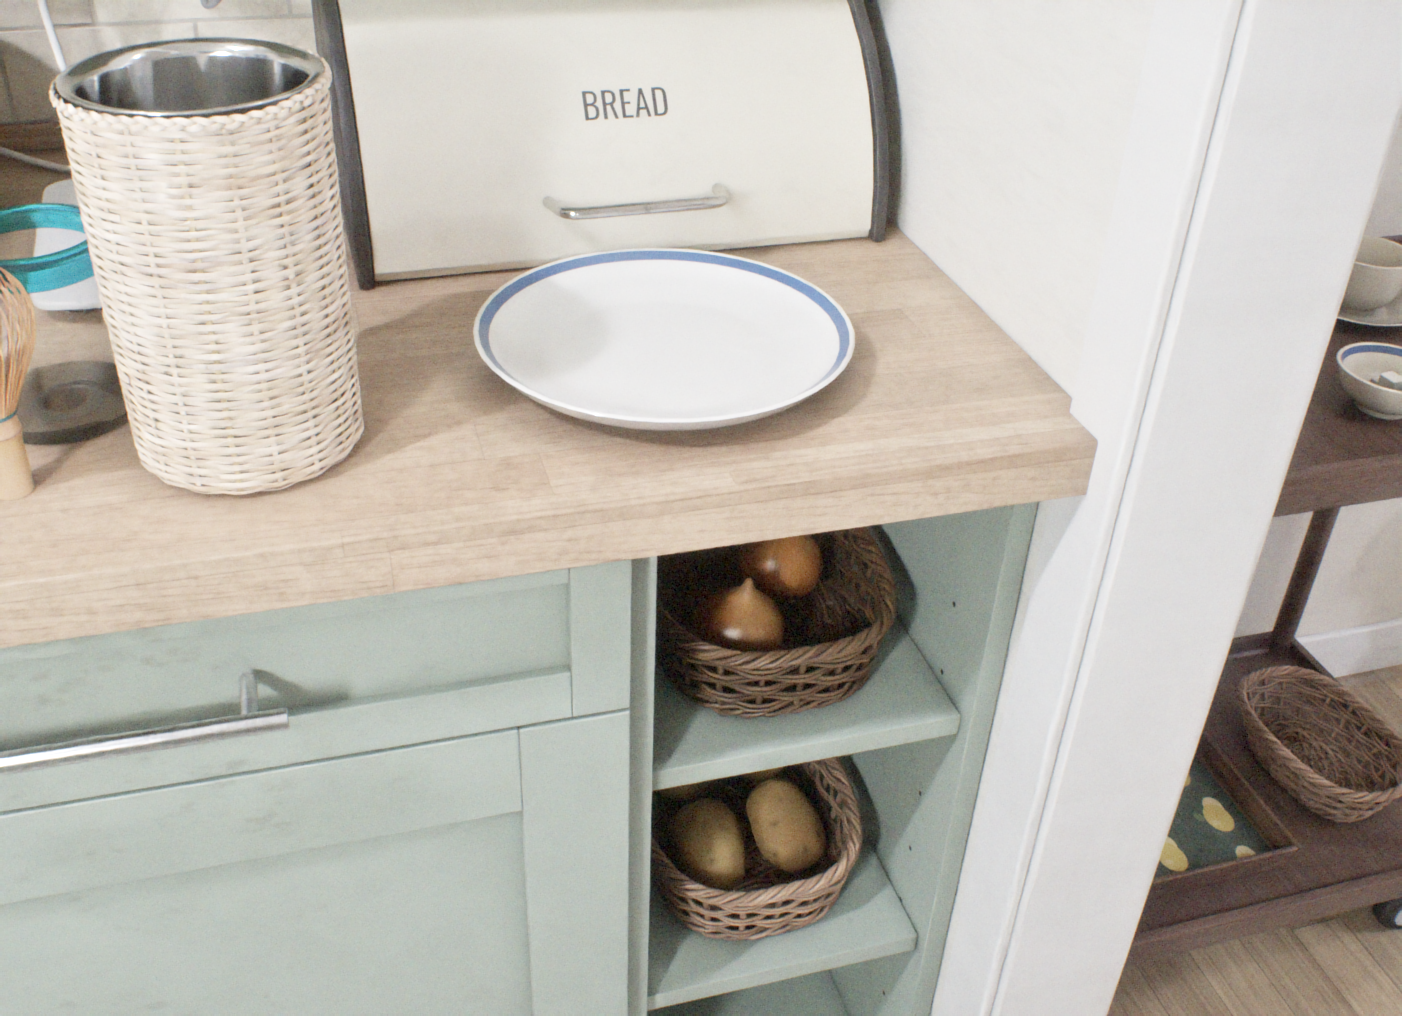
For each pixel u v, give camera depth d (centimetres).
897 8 98.9
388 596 74.9
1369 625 197.7
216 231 61.7
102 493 69.9
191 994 88.7
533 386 78.4
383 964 92.3
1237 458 78.1
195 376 65.6
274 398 67.9
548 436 76.2
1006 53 84.8
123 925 83.7
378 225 89.3
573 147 91.8
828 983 136.4
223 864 83.2
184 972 87.4
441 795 84.2
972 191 91.5
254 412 67.2
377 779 82.0
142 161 59.5
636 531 72.2
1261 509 81.1
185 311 63.6
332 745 79.5
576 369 81.6
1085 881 97.3
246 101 69.2
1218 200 67.7
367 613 76.1
